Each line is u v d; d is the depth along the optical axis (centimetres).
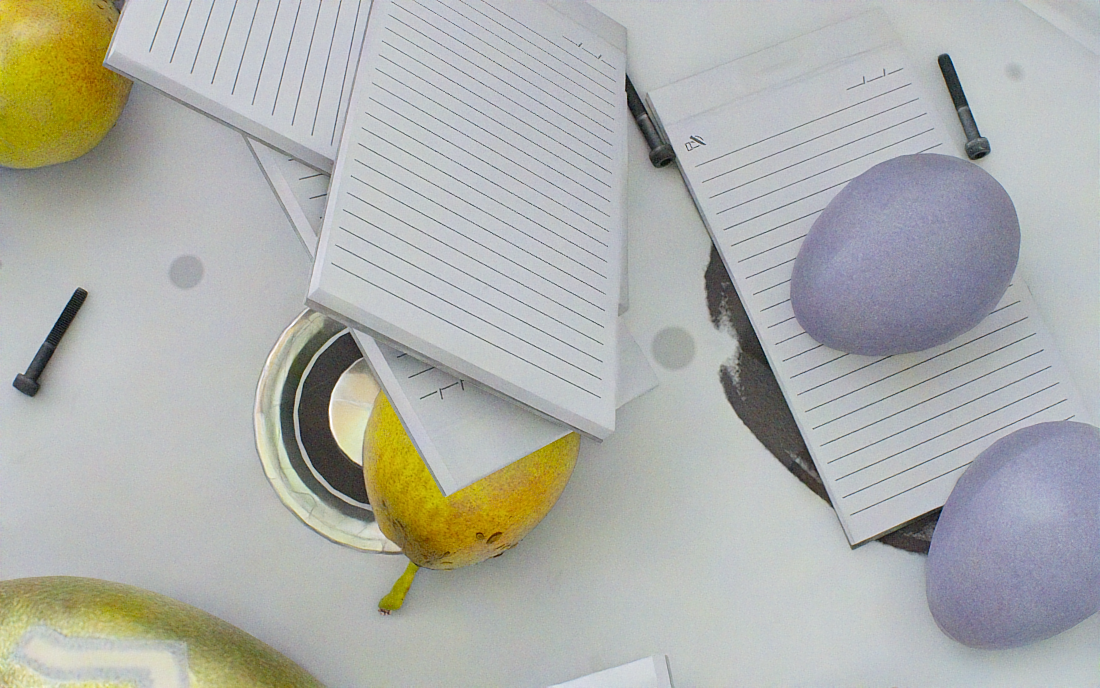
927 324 38.7
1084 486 36.2
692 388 43.2
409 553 38.7
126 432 42.8
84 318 43.8
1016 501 36.7
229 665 35.4
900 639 41.2
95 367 43.4
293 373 43.2
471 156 37.7
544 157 39.7
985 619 37.6
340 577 41.7
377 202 34.6
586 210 39.8
